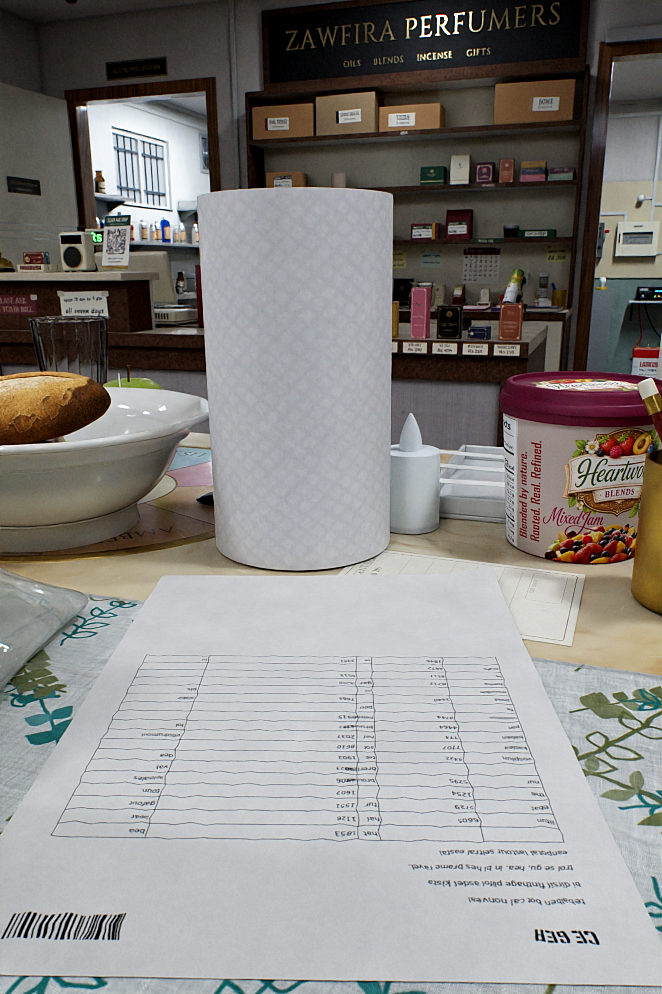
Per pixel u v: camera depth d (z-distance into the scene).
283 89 4.226
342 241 0.456
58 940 0.228
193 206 7.379
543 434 0.501
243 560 0.518
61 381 0.571
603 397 0.480
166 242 7.043
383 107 4.099
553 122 3.854
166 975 0.217
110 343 2.445
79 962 0.221
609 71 3.907
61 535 0.548
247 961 0.221
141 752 0.317
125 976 0.216
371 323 0.483
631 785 0.296
